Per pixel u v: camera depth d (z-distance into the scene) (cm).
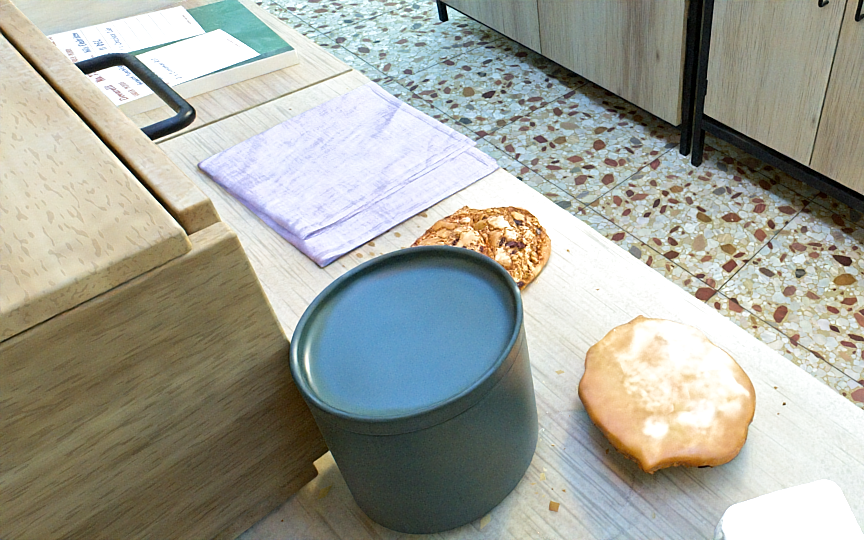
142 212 25.0
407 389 29.6
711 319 46.7
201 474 29.9
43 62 32.4
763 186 197.5
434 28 254.4
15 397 22.6
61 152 27.2
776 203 192.0
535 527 35.2
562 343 44.2
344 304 32.8
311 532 34.1
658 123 218.1
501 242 48.3
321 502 35.3
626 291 48.1
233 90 63.1
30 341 22.3
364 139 58.3
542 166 196.3
